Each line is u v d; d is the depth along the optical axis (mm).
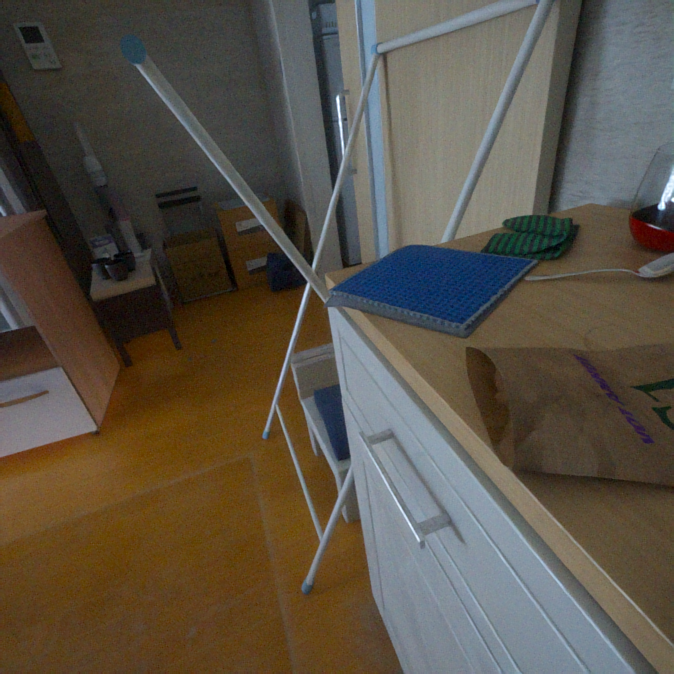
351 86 1278
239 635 957
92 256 2682
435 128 919
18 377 1418
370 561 820
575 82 633
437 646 495
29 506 1380
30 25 2139
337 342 553
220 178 2740
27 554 1228
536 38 575
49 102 2308
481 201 837
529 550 233
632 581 187
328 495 1238
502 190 771
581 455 224
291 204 2762
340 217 2603
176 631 986
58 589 1122
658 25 520
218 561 1113
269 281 2650
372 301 444
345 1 1166
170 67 2399
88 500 1362
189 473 1394
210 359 2004
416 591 519
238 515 1225
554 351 302
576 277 435
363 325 439
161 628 997
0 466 1568
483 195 826
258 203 576
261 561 1095
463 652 406
